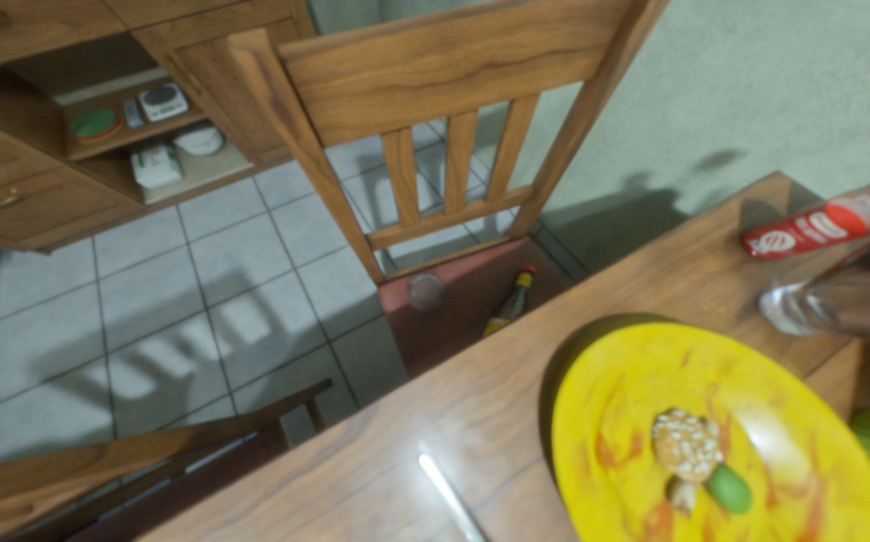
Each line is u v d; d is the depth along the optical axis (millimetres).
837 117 361
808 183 412
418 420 213
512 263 577
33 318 1014
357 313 999
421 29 210
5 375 930
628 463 195
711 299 249
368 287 1041
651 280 258
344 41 202
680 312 244
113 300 1037
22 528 327
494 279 562
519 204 517
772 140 421
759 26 377
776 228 244
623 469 194
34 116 853
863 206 217
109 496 512
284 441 520
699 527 180
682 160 536
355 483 197
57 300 1042
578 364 203
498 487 194
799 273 258
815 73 358
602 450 198
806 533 171
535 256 583
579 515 167
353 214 353
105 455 259
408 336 516
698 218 286
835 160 380
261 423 480
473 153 1191
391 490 194
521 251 588
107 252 1127
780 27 363
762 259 265
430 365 494
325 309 1007
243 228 1165
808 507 176
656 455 193
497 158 385
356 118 255
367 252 448
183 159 1224
